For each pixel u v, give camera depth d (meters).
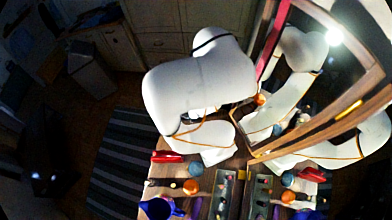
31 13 1.000
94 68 1.266
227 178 0.469
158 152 0.529
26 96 2.015
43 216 0.560
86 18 1.327
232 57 0.169
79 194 1.066
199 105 0.182
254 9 0.864
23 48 1.143
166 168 0.549
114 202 1.057
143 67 1.701
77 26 1.159
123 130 1.436
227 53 0.173
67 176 1.019
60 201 0.978
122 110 1.563
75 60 1.050
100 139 1.397
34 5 0.968
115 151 1.320
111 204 1.044
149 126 1.446
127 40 1.280
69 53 0.954
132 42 1.339
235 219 0.431
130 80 1.798
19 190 0.507
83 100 1.699
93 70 1.276
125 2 0.939
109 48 1.418
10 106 1.514
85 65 1.163
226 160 0.553
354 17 0.099
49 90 1.934
